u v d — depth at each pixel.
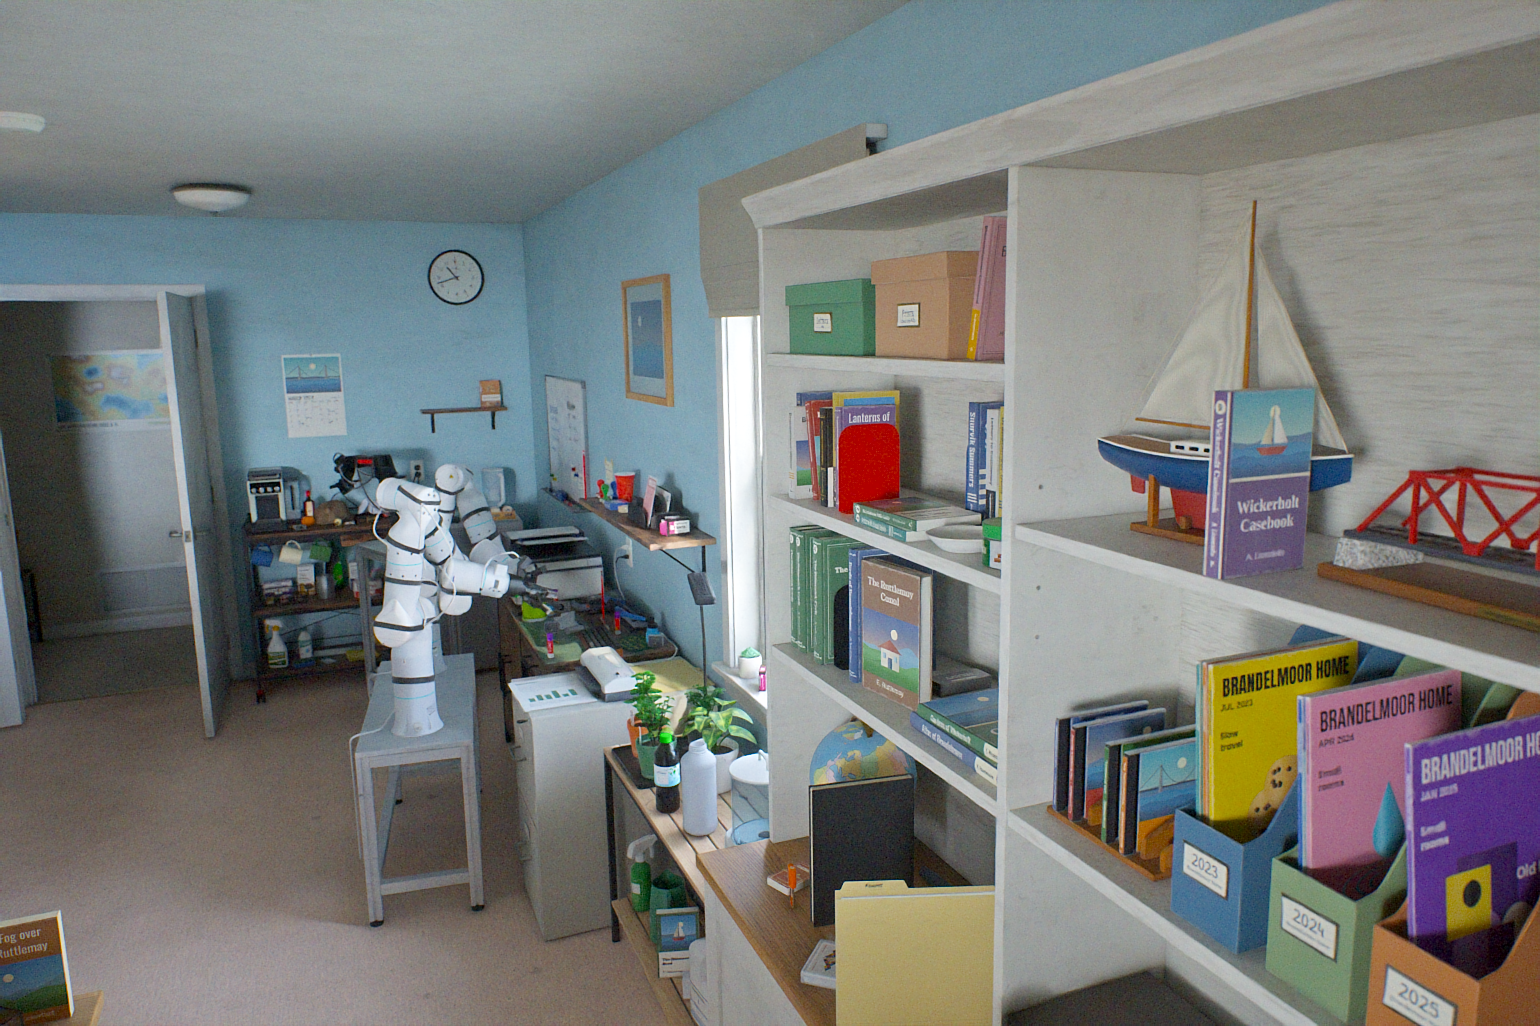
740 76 2.573
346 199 4.789
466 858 3.762
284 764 4.613
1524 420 1.002
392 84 2.596
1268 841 1.042
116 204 4.831
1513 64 0.779
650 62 2.424
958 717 1.572
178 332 4.897
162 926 3.360
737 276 2.809
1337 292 1.176
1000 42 1.751
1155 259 1.331
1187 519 1.204
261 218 5.486
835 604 1.946
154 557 6.761
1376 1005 0.897
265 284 5.537
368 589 5.363
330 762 4.627
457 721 3.486
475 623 5.693
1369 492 1.159
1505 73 0.808
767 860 2.097
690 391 3.411
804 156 2.361
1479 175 1.023
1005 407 1.297
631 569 4.302
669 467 3.695
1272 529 1.024
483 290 5.962
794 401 2.040
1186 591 1.424
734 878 2.030
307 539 5.443
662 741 2.684
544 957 3.159
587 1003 2.940
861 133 2.108
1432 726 1.042
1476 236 1.030
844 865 1.855
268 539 5.306
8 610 5.049
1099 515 1.356
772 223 1.905
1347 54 0.822
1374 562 0.982
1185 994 1.487
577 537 4.513
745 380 3.095
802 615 2.025
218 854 3.821
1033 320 1.274
